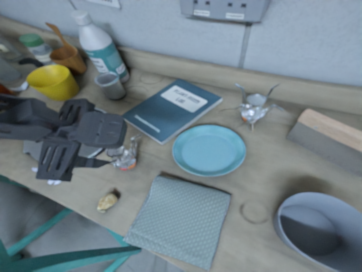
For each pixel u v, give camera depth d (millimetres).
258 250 339
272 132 464
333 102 460
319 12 353
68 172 291
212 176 419
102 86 533
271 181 401
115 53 542
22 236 1264
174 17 459
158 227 369
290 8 360
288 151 433
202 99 526
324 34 373
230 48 468
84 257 623
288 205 368
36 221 1302
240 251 341
